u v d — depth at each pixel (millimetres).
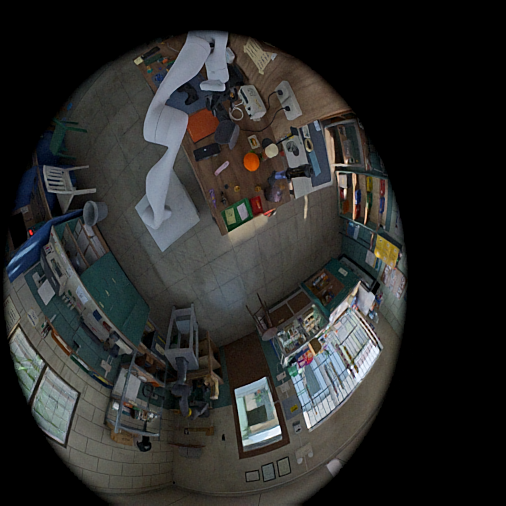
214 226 1422
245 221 692
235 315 2179
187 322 1828
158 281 1741
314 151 396
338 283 1313
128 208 1203
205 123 405
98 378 922
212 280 1789
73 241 773
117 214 1209
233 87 157
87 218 936
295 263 1720
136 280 1705
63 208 629
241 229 1450
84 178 821
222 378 2039
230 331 2401
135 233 1371
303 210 1282
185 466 962
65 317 763
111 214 1190
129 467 482
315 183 526
